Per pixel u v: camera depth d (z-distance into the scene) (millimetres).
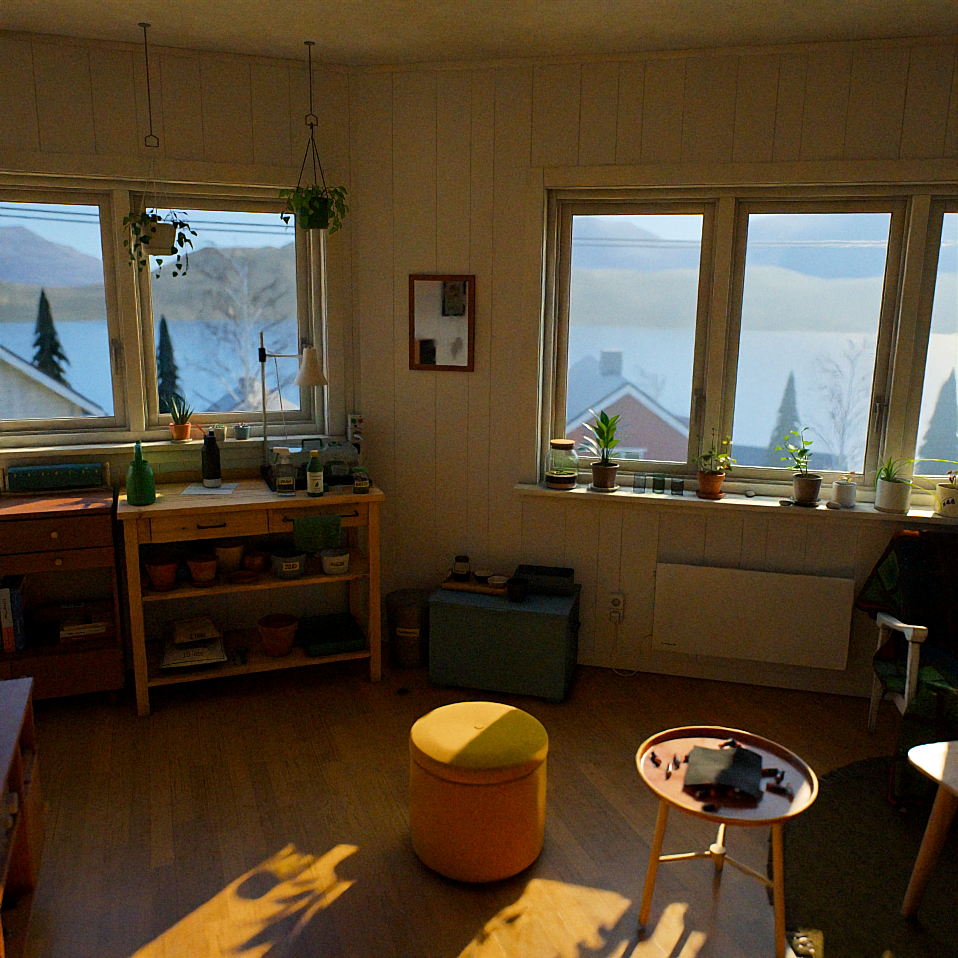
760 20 3032
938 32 3142
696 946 2301
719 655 3769
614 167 3556
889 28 3102
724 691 3780
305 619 4028
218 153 3625
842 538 3638
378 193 3834
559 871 2592
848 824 2835
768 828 2814
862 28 3107
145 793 2961
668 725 3476
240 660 3693
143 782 3027
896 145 3302
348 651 3781
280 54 3557
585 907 2441
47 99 3373
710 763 2340
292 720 3475
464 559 3886
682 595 3756
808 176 3386
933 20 3006
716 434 3754
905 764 2851
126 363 3732
